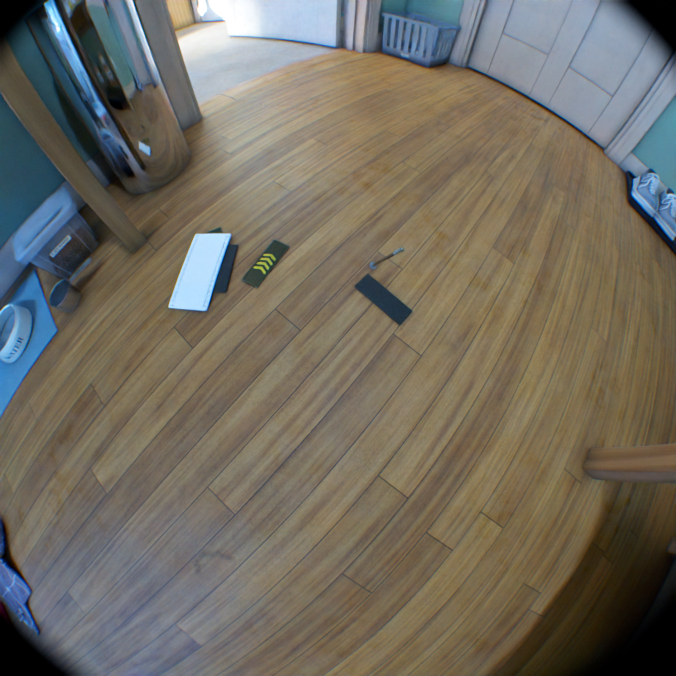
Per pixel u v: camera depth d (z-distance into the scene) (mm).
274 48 932
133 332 417
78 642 182
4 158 287
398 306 440
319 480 347
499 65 816
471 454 360
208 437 363
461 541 312
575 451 353
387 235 495
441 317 438
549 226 532
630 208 615
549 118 791
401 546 313
